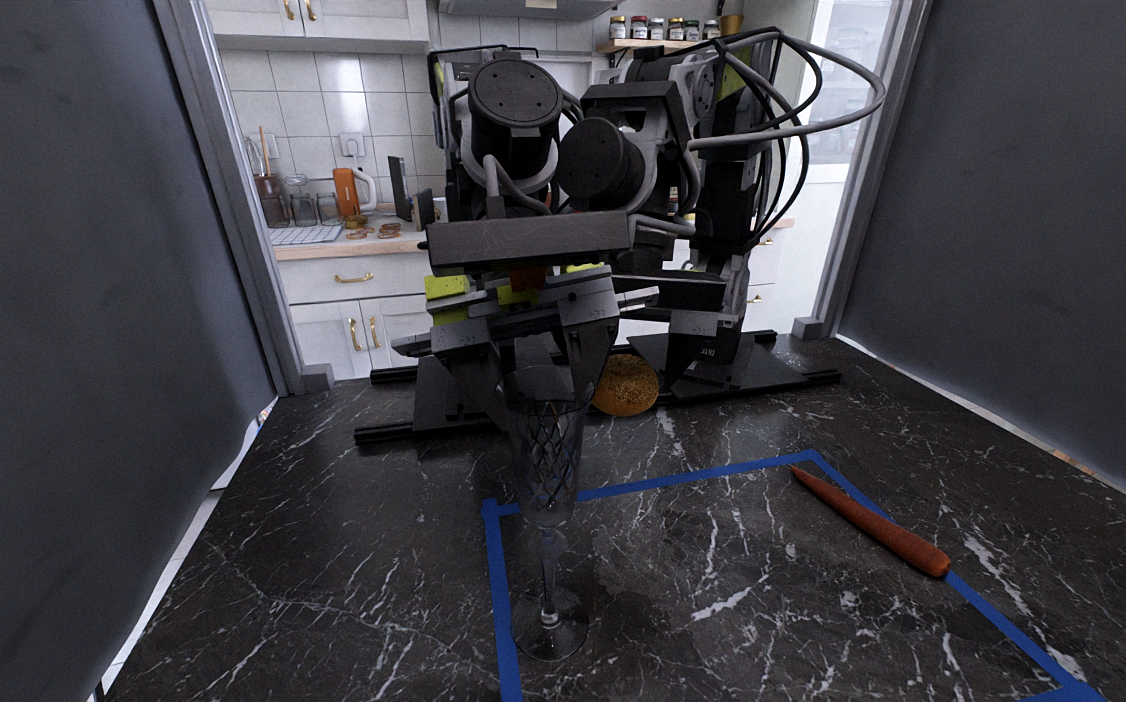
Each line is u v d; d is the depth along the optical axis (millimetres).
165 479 486
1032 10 606
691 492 563
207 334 599
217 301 629
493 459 619
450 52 518
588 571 465
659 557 479
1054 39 590
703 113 427
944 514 530
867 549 487
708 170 647
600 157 361
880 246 865
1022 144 635
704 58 464
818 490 547
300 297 1473
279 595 442
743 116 577
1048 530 509
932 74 741
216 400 589
